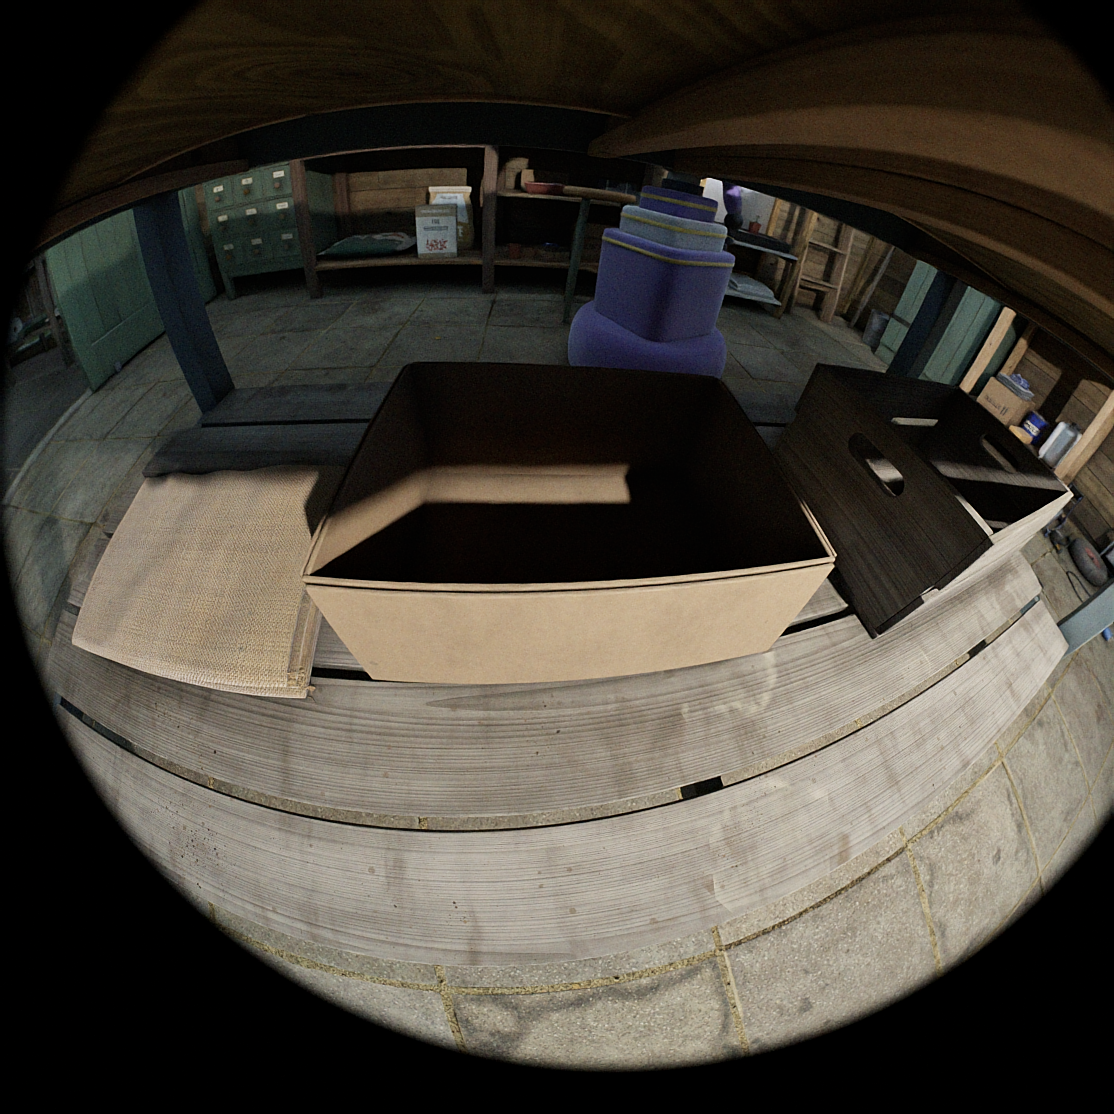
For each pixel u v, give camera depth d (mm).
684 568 412
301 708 224
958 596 422
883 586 359
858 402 398
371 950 90
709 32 72
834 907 245
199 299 405
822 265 2454
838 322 2602
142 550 224
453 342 1268
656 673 320
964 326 1458
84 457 497
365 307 1450
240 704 203
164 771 117
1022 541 365
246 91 83
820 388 460
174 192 264
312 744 206
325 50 72
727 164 310
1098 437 917
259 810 144
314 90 119
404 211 1764
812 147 197
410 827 304
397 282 1754
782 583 234
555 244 1938
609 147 287
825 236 2291
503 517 427
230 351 1046
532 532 418
